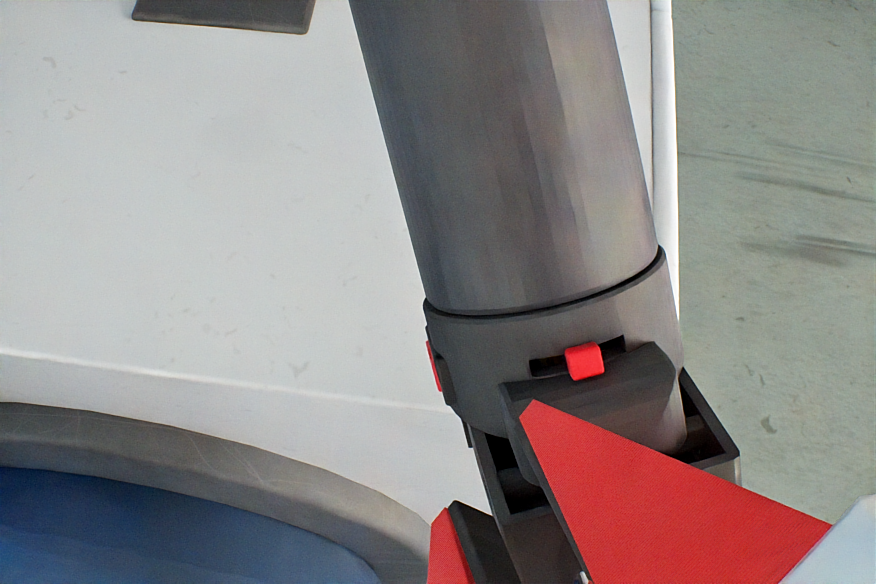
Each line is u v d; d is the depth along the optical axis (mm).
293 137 303
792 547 91
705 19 904
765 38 901
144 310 274
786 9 921
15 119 300
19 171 291
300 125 305
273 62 315
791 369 752
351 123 306
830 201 824
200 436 309
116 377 275
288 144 302
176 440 305
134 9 319
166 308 275
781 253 797
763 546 94
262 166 297
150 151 297
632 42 329
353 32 323
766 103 865
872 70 896
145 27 319
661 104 318
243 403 281
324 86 312
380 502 343
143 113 303
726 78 874
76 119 301
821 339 765
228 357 270
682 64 877
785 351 758
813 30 912
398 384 270
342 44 320
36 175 291
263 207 291
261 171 297
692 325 762
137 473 311
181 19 319
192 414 295
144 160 296
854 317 776
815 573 85
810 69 889
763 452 721
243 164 297
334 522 337
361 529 343
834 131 858
